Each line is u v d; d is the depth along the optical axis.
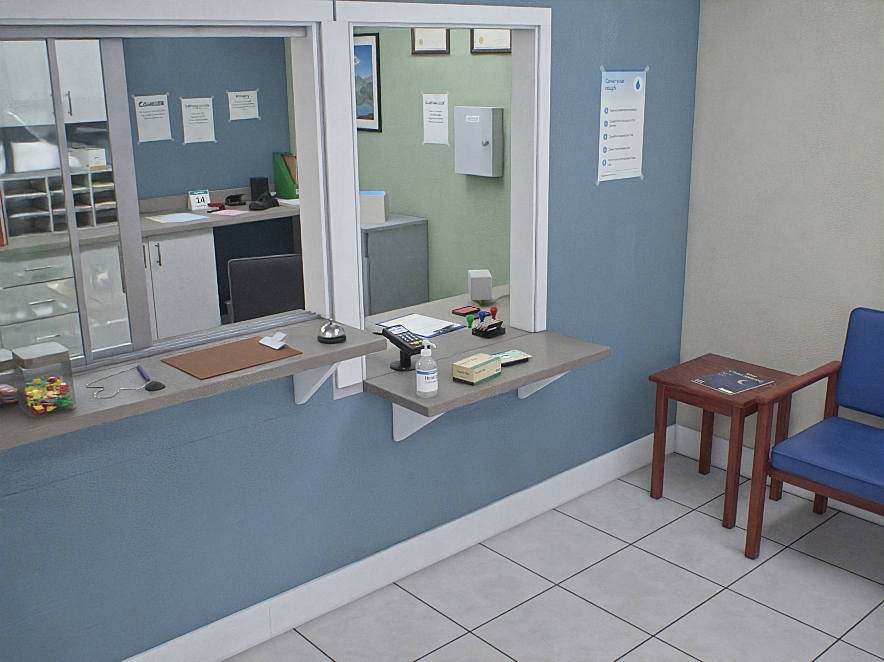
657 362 4.258
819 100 3.620
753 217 3.940
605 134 3.691
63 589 2.567
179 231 5.474
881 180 3.499
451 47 5.128
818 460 3.256
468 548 3.628
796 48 3.648
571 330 3.801
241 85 6.212
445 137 5.309
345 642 3.049
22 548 2.466
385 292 5.470
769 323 3.981
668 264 4.158
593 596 3.292
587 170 3.665
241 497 2.900
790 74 3.689
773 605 3.216
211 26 2.550
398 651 2.999
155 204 5.964
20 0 2.175
